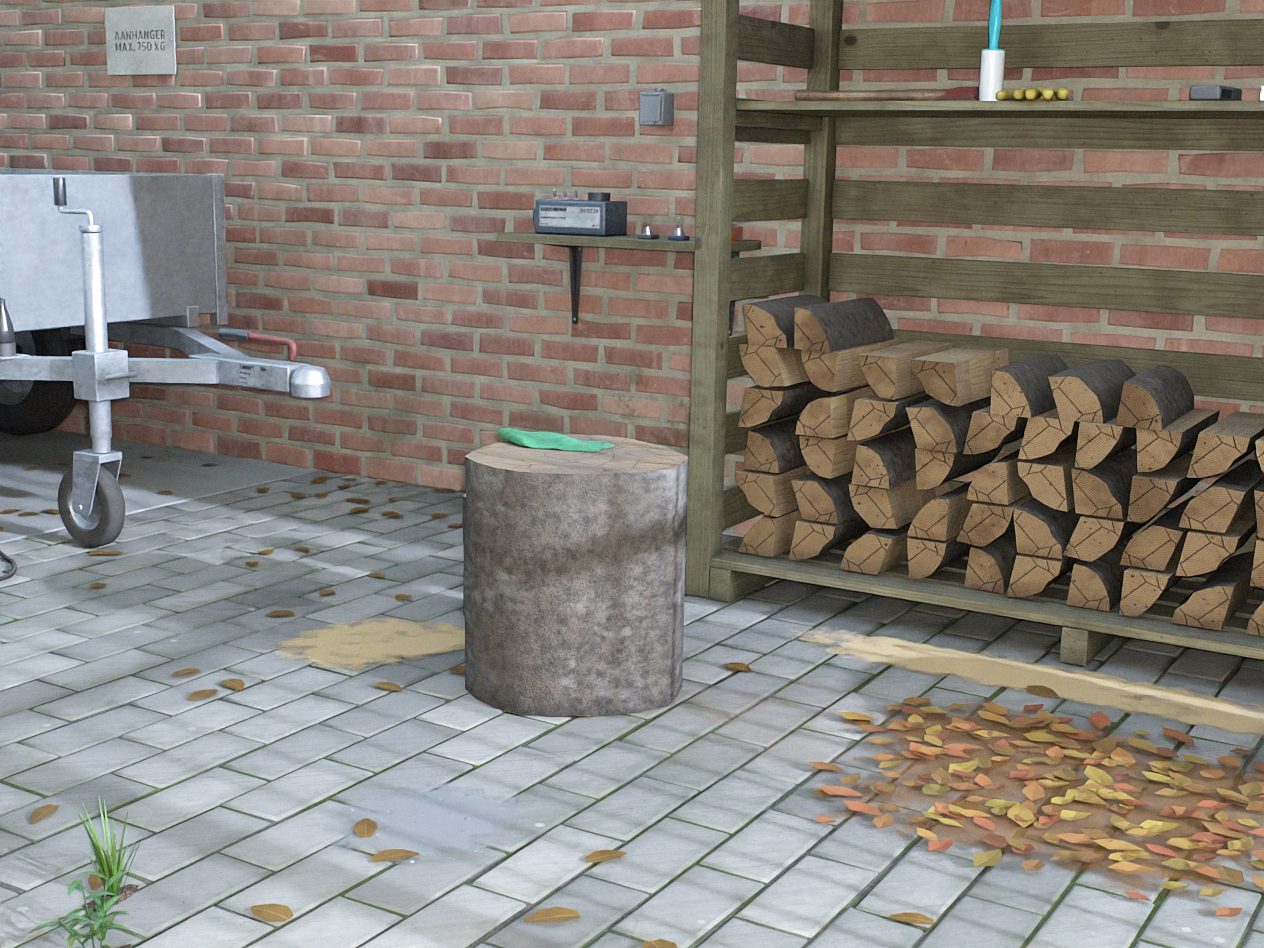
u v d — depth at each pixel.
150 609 3.257
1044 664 3.026
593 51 4.013
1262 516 2.871
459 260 4.341
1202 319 3.349
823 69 3.634
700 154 3.260
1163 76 3.311
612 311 4.107
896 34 3.575
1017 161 3.498
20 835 2.185
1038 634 3.221
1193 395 3.215
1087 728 2.683
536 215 3.942
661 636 2.707
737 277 3.449
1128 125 3.344
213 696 2.748
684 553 2.783
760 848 2.185
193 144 4.786
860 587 3.232
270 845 2.166
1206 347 3.352
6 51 5.161
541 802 2.327
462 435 4.428
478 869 2.110
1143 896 2.049
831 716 2.713
